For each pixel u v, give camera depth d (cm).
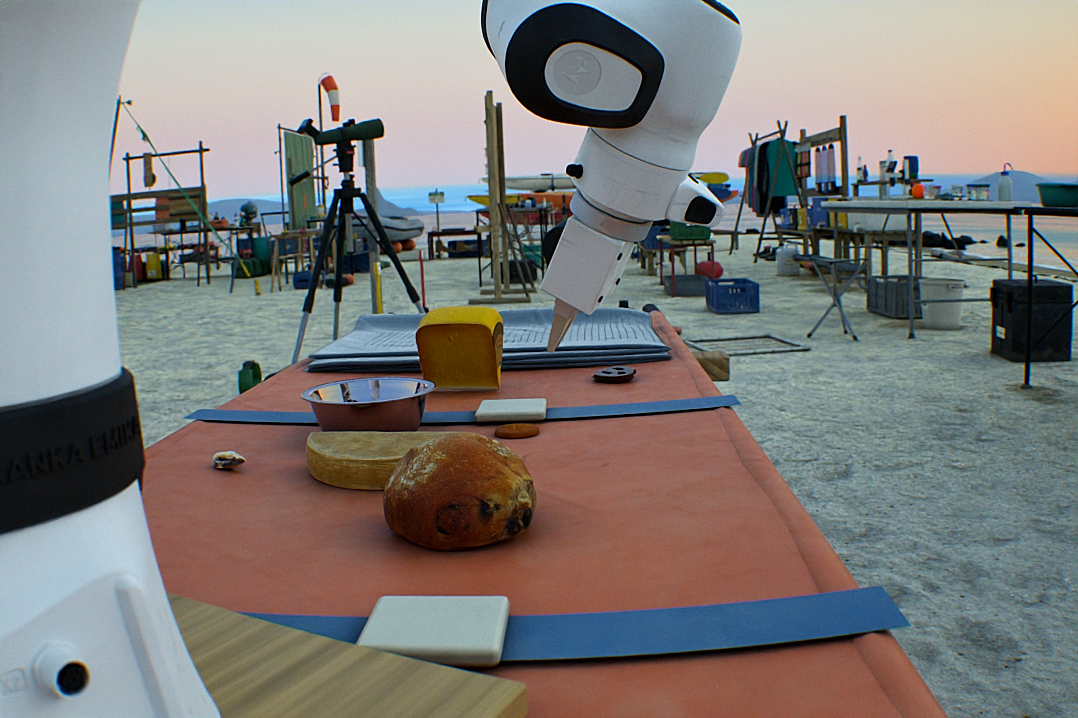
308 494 69.1
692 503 62.4
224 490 69.8
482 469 57.0
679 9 62.3
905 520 201.4
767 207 1090.0
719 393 97.0
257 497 68.3
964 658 134.5
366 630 42.7
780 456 262.0
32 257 24.1
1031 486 215.9
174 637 29.3
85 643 24.6
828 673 37.5
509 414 90.1
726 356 140.6
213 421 93.0
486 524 55.9
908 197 542.5
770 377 381.5
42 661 23.2
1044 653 131.3
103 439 26.5
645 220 72.8
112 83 26.5
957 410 303.7
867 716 33.4
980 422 284.9
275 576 52.8
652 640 42.2
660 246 832.1
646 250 945.3
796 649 40.2
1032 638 137.2
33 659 23.1
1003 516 197.0
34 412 24.1
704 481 67.3
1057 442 253.4
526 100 63.9
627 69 62.1
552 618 45.6
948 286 484.9
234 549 57.5
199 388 410.1
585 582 50.5
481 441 60.8
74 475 25.3
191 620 41.7
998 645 136.9
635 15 62.3
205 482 71.7
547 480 71.0
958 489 219.7
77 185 25.5
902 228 705.9
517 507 57.2
